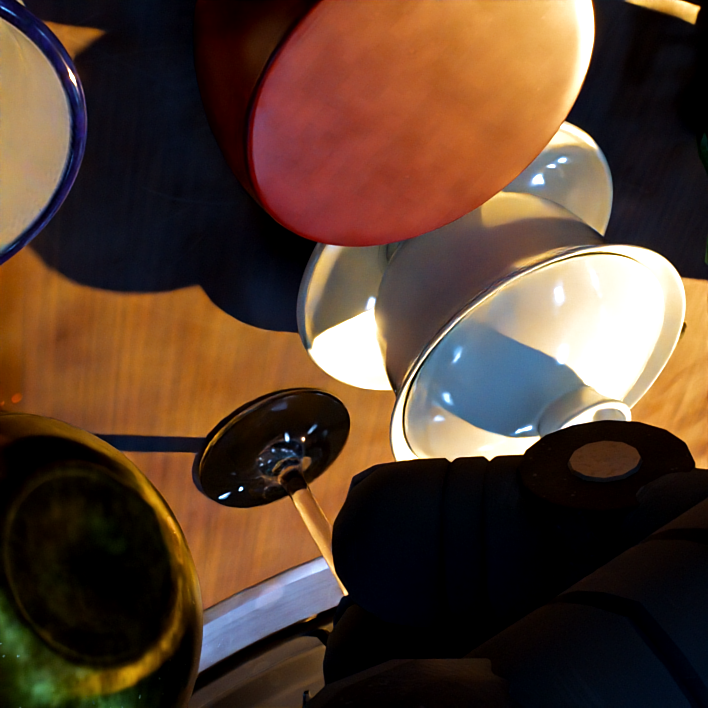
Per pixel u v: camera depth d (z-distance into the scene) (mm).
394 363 495
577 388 485
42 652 421
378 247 529
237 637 672
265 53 373
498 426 487
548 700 118
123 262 501
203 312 532
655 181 590
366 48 383
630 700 118
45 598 428
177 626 455
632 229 604
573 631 123
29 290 491
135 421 554
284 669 721
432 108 406
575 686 118
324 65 381
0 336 499
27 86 335
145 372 540
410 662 123
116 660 435
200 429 573
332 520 648
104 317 513
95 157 467
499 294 467
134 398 546
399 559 193
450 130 414
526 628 128
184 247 508
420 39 388
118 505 455
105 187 477
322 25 372
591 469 192
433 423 487
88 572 444
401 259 499
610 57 534
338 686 125
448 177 426
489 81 408
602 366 487
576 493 189
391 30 382
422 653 210
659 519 182
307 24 370
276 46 371
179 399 557
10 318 496
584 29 411
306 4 367
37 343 508
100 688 431
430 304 481
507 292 467
